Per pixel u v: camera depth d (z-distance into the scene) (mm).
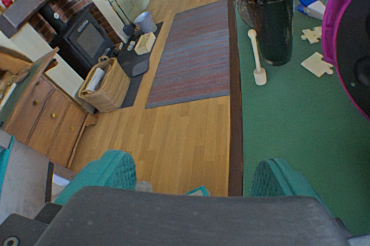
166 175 1162
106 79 1519
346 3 159
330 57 235
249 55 405
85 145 1621
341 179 218
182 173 1130
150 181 1180
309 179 237
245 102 346
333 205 206
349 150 231
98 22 2144
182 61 1696
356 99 231
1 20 927
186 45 1813
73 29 1661
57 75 1488
